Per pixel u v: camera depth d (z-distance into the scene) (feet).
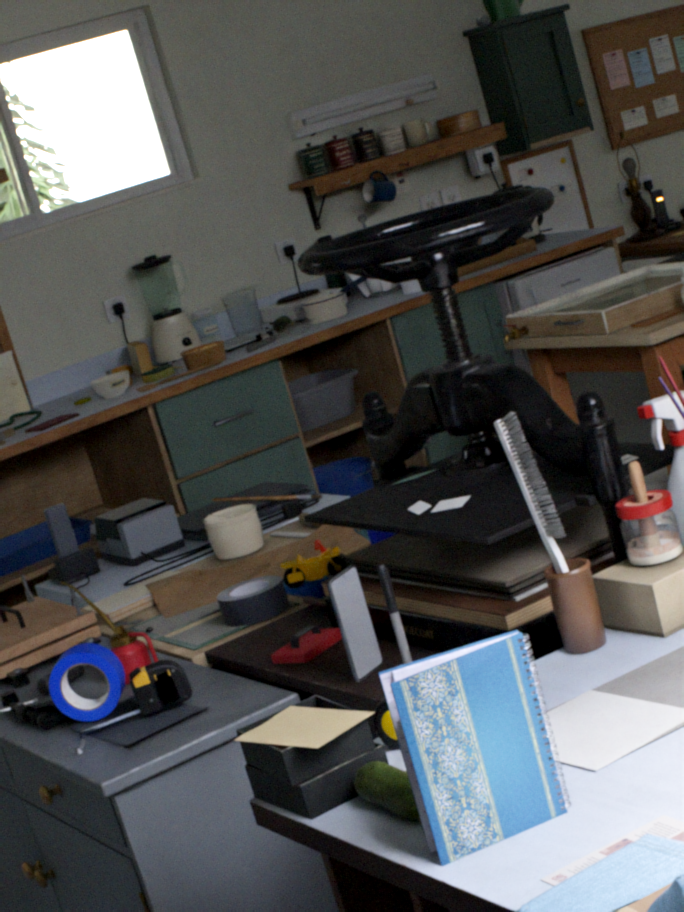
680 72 23.648
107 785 8.675
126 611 11.574
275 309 20.481
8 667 10.777
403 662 8.339
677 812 6.082
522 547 8.791
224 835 9.110
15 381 19.435
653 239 22.990
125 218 20.130
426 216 9.175
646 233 23.049
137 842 8.873
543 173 22.779
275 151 20.925
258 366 18.820
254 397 18.851
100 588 12.574
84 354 20.141
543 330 15.350
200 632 10.695
